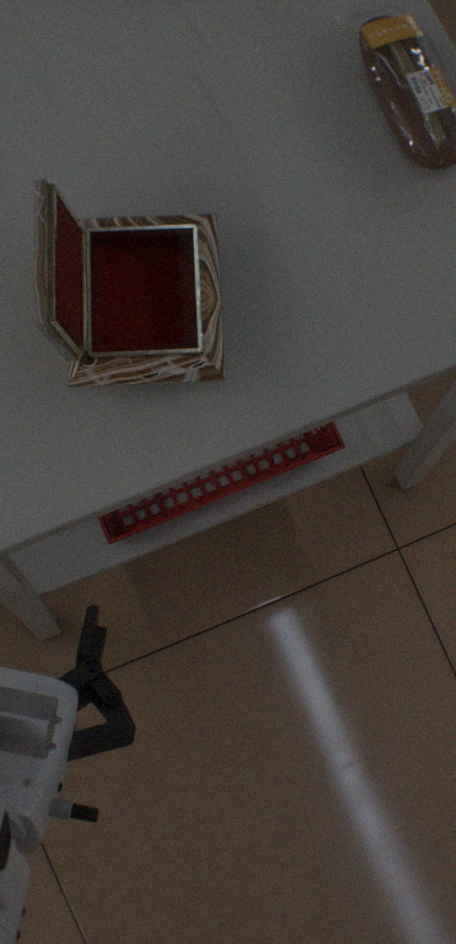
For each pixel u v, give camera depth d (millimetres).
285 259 1121
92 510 1065
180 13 1173
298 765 1758
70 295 1005
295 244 1124
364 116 1156
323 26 1176
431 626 1809
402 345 1108
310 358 1101
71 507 1064
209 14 1174
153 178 1133
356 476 1853
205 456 1079
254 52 1166
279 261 1120
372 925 1712
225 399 1090
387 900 1720
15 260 1111
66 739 739
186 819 1735
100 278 1083
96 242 1091
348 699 1782
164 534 1640
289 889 1719
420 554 1831
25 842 709
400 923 1714
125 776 1745
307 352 1103
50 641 1782
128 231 1073
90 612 807
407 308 1115
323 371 1099
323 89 1160
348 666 1792
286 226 1128
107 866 1716
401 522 1841
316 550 1827
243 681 1781
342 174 1142
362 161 1145
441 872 1732
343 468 1669
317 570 1820
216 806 1741
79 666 781
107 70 1156
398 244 1129
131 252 1089
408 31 1122
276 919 1709
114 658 1781
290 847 1732
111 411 1084
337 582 1818
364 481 1852
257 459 1663
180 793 1743
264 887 1718
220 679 1781
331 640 1799
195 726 1765
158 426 1083
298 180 1138
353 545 1830
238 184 1135
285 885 1720
